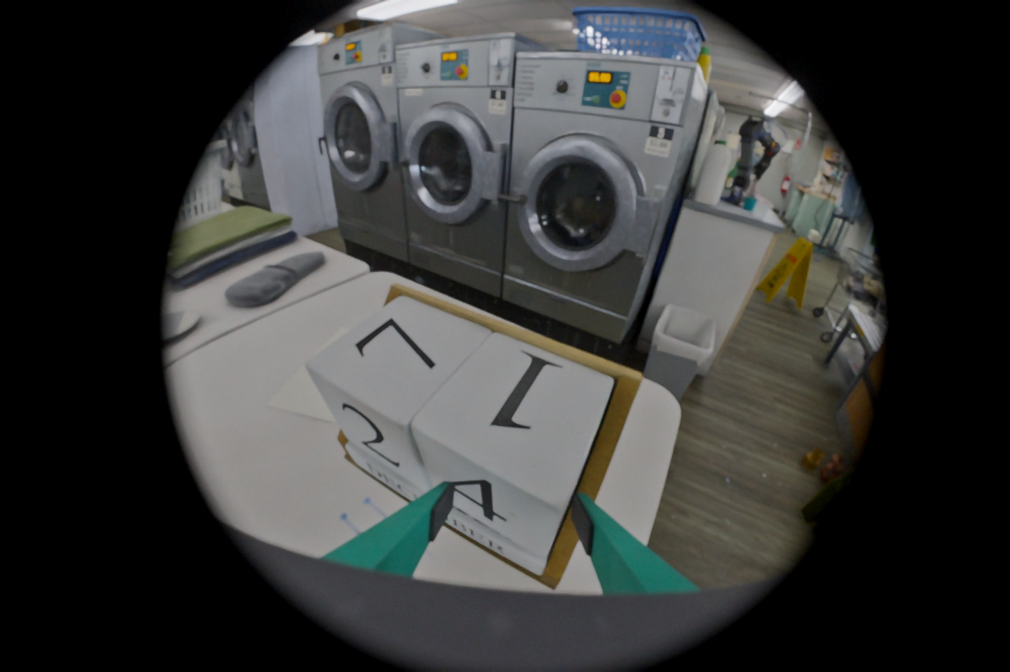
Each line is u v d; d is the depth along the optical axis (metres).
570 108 1.201
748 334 2.227
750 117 1.372
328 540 0.229
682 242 1.538
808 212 5.232
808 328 2.409
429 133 1.566
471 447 0.112
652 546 0.997
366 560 0.058
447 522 0.165
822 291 3.196
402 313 0.170
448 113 1.425
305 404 0.339
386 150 1.735
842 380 1.845
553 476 0.105
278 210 2.956
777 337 2.233
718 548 0.989
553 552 0.136
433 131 1.550
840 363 1.816
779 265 2.738
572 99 1.181
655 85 1.018
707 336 1.536
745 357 1.977
